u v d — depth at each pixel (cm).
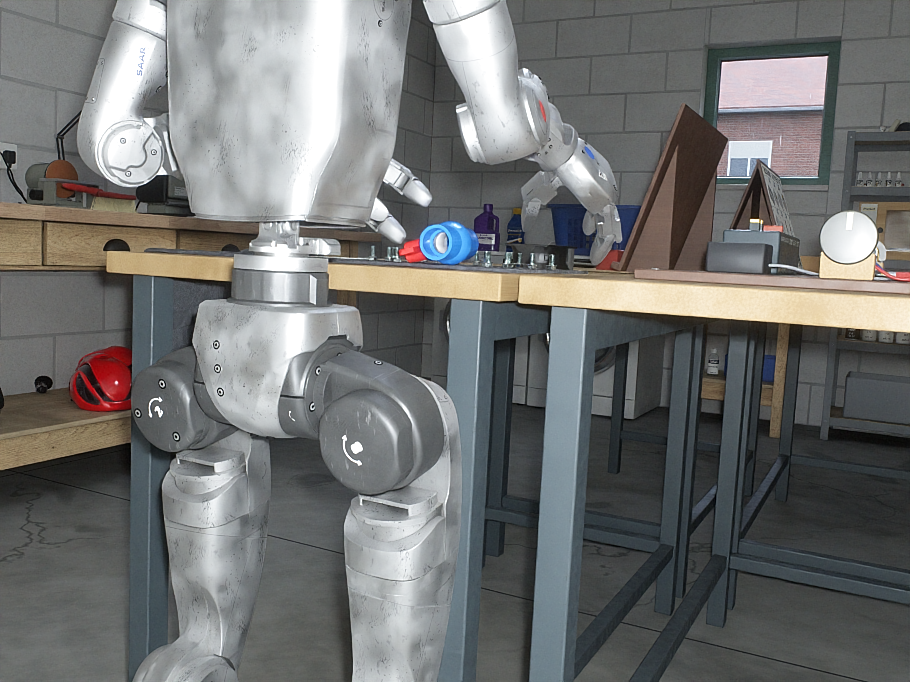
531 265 101.4
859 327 74.5
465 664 98.2
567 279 86.8
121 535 236.0
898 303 73.0
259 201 71.7
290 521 255.6
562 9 508.5
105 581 203.7
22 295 304.6
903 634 195.4
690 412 206.6
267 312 72.9
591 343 90.4
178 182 299.8
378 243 509.5
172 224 279.0
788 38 451.8
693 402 206.1
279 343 72.2
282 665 167.2
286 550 230.9
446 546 77.2
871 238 92.4
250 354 73.3
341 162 70.9
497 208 536.5
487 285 91.0
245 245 319.3
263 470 89.6
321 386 73.5
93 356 287.1
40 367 313.7
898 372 437.1
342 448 71.9
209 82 72.7
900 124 407.0
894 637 193.5
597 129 503.2
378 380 72.1
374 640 76.5
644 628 192.4
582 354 88.7
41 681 156.3
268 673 163.7
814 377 456.2
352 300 385.7
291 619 188.1
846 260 93.7
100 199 261.6
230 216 73.9
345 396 71.1
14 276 301.2
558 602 91.6
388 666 77.2
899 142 423.3
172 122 75.9
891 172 433.2
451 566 79.2
